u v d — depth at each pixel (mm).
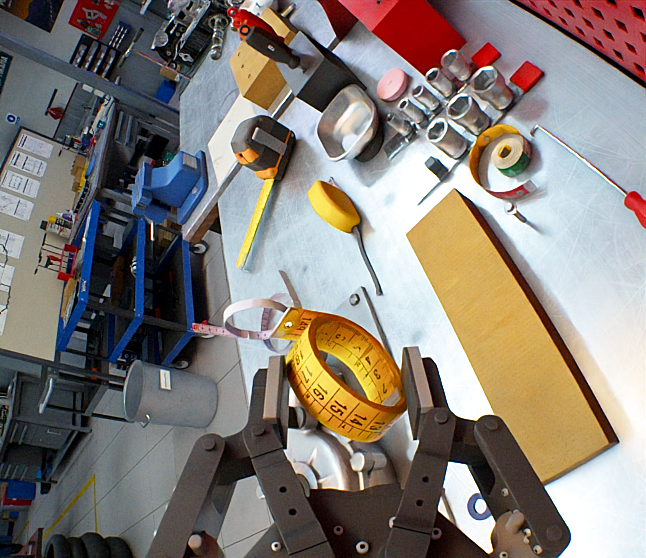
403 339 470
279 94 872
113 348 2668
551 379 305
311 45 640
